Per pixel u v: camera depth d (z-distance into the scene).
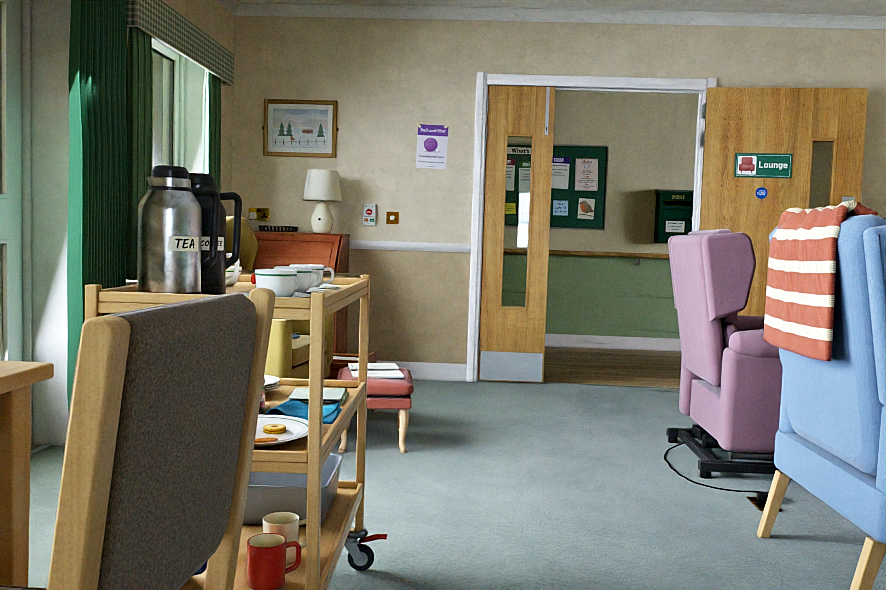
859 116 4.927
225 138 5.214
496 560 2.364
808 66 5.135
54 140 3.353
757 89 5.022
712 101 5.074
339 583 2.171
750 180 5.065
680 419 4.395
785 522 2.773
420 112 5.277
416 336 5.383
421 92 5.268
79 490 0.659
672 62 5.175
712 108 5.076
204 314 0.866
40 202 3.374
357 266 5.370
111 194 3.438
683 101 7.150
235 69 5.317
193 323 0.832
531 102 5.240
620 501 2.949
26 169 3.354
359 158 5.318
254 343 1.071
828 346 2.060
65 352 3.415
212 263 1.646
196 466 0.903
